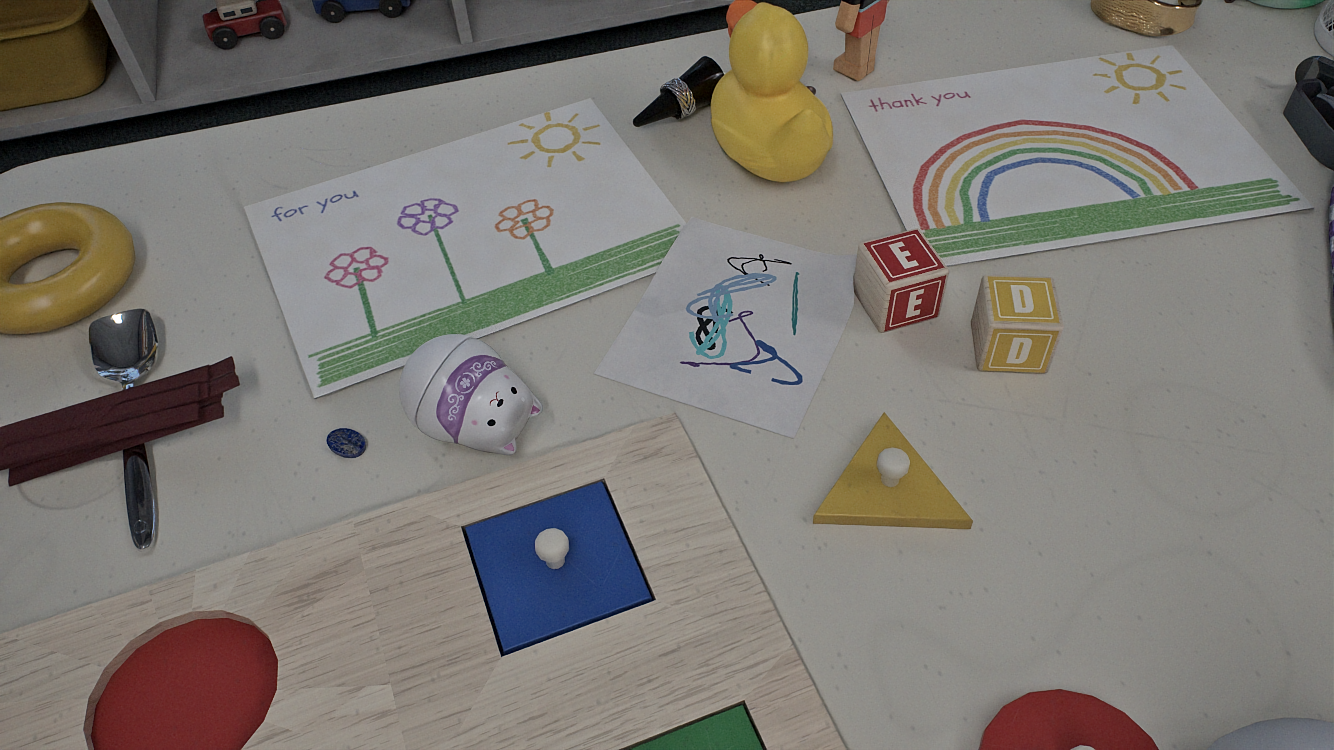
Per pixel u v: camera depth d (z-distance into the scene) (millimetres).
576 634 431
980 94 668
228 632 444
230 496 495
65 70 1470
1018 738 402
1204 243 579
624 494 473
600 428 513
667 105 650
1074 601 446
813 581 456
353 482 497
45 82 1476
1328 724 357
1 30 1624
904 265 528
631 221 604
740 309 559
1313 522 466
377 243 599
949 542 466
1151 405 510
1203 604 443
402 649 429
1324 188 604
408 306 566
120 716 423
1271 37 698
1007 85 673
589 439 509
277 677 424
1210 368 523
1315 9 717
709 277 575
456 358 478
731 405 518
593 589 442
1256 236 581
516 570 449
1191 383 518
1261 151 622
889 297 525
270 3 1591
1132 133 637
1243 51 690
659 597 440
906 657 432
